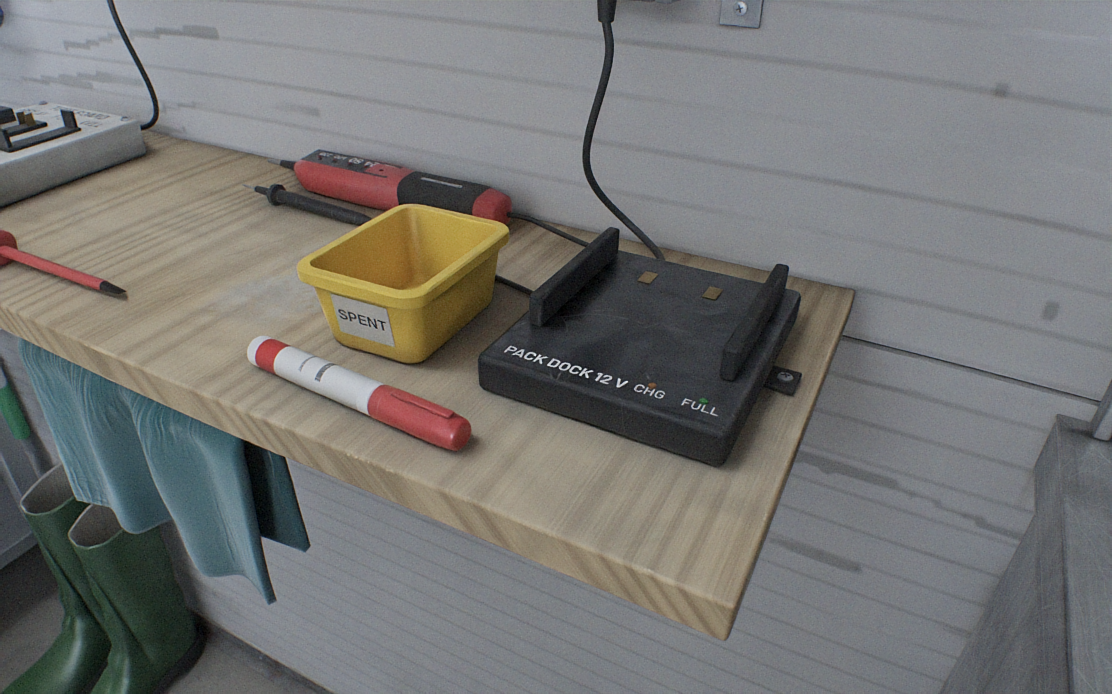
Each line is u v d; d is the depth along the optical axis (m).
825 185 0.458
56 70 0.756
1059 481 0.409
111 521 1.131
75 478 0.588
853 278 0.478
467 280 0.406
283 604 1.122
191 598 1.298
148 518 0.570
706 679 0.745
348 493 0.883
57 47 0.737
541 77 0.510
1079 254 0.410
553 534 0.297
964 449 0.500
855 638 0.627
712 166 0.485
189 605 1.321
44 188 0.588
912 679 0.620
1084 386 0.443
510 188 0.566
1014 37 0.375
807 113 0.443
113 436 0.514
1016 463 0.487
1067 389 0.448
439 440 0.329
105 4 0.674
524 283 0.476
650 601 0.289
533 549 0.307
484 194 0.532
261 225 0.541
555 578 0.778
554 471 0.327
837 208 0.462
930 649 0.596
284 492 0.493
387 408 0.341
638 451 0.340
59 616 1.332
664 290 0.425
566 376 0.350
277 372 0.374
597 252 0.430
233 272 0.478
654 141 0.495
